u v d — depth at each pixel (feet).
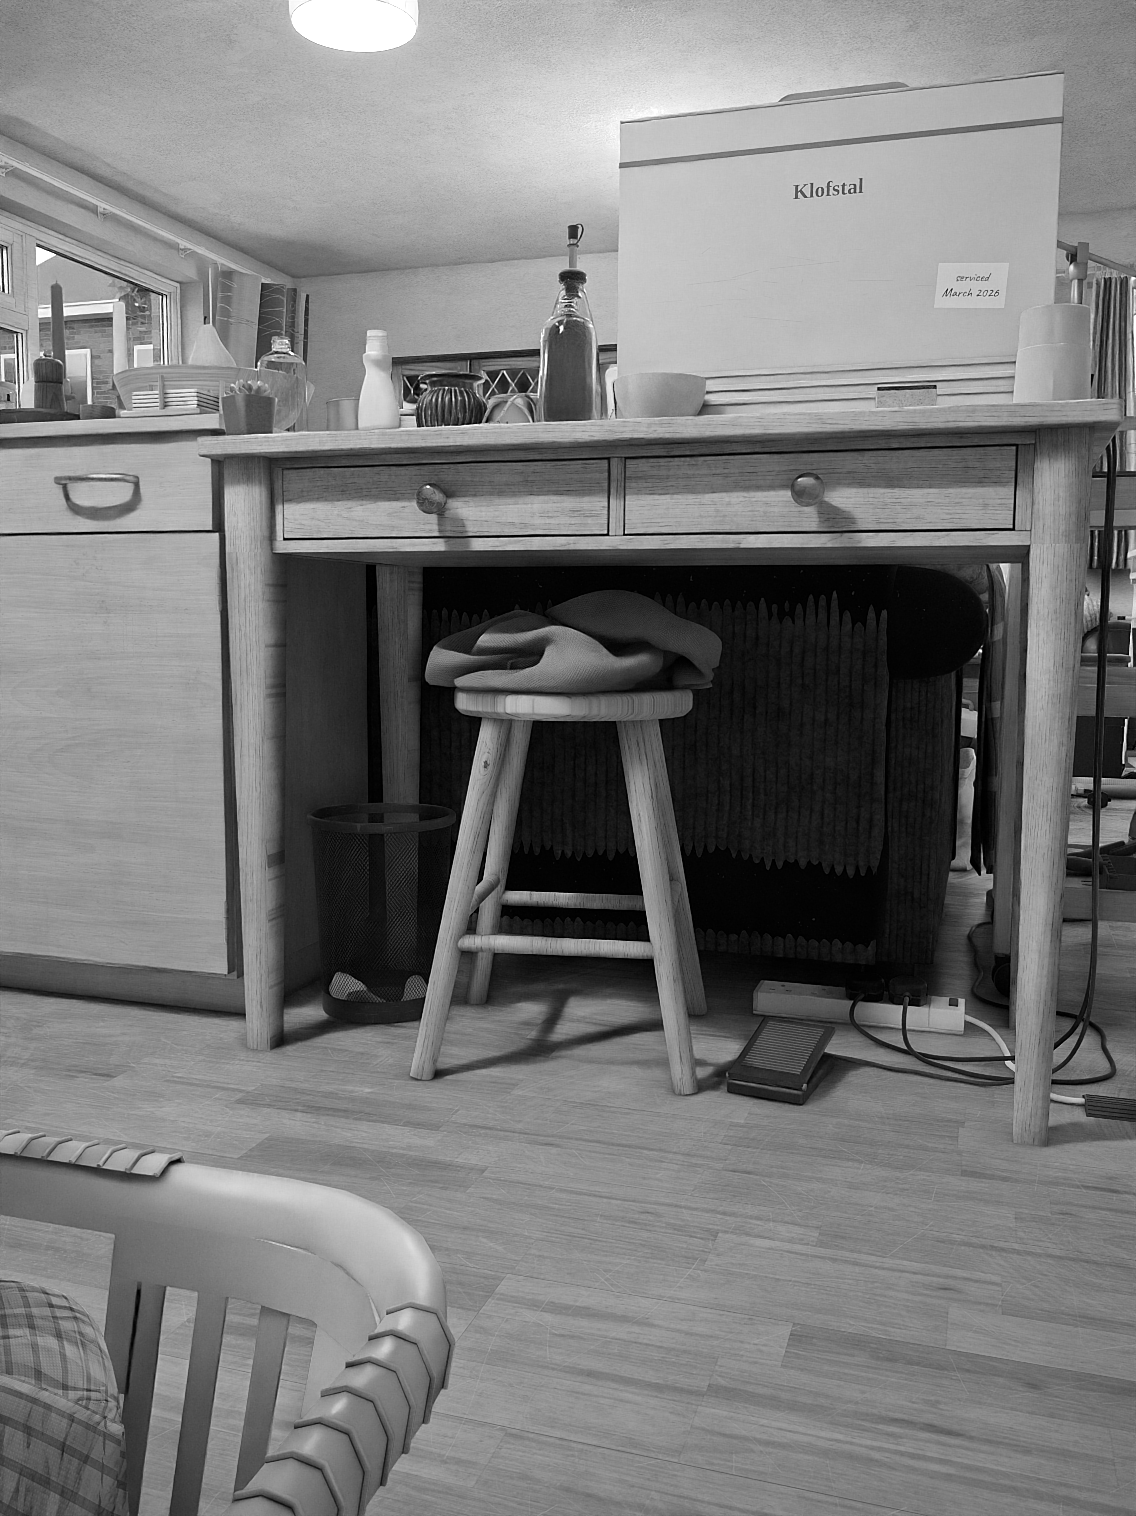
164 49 13.450
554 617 5.203
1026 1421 2.873
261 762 5.150
